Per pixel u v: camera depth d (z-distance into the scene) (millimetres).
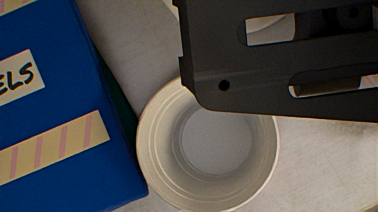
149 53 632
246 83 240
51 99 558
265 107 242
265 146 549
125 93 635
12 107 561
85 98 557
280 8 236
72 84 557
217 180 613
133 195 562
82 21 584
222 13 234
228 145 632
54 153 560
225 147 632
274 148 526
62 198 563
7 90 558
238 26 236
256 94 241
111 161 561
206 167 634
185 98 568
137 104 635
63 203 563
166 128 581
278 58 239
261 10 235
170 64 631
